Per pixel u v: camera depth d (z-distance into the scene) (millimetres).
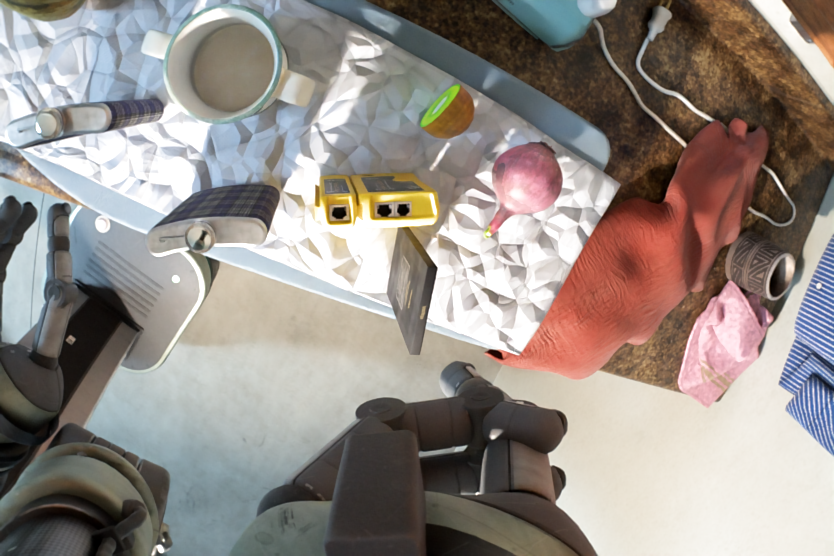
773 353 856
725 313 784
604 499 1165
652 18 560
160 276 1169
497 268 530
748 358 876
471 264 520
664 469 1026
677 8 573
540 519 89
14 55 316
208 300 1488
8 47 312
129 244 1114
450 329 546
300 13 383
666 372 837
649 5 563
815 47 491
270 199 385
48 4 269
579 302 650
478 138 469
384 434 88
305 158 436
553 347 686
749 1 492
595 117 610
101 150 377
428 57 429
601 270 643
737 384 921
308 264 476
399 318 436
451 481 151
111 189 395
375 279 500
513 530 85
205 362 1565
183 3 349
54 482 148
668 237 622
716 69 625
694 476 937
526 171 424
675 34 588
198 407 1623
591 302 651
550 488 122
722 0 501
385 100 433
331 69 410
